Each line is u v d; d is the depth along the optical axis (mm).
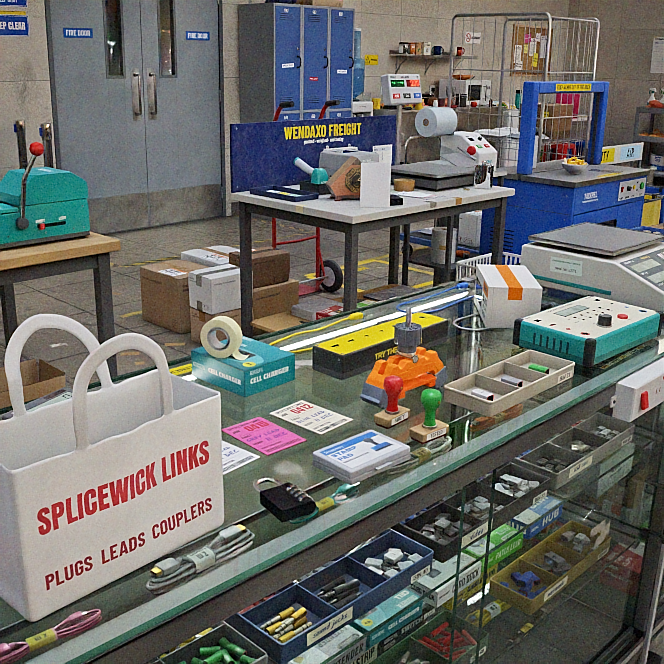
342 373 1186
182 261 4598
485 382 1164
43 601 675
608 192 4710
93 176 6474
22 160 5780
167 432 741
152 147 6789
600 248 1597
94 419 791
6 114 5866
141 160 6745
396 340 1113
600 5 10330
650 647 1736
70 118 6223
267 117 7068
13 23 5739
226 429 1031
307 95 7221
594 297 1466
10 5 5693
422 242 5915
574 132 10960
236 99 7268
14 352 727
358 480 909
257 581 763
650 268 1583
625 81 10321
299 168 3971
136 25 6424
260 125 3742
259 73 7022
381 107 8223
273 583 780
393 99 3987
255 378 1136
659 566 1566
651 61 10033
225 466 939
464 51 9069
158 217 6989
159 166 6879
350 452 943
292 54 6994
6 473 632
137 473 719
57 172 2441
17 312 4664
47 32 5928
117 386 803
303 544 801
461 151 4523
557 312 1373
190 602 711
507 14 5616
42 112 6052
